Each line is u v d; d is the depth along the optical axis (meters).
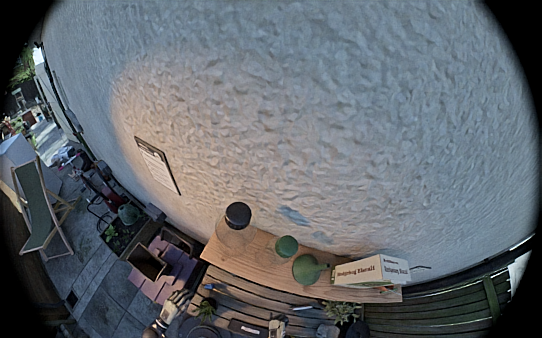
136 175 0.579
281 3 0.077
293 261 0.360
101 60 0.149
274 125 0.172
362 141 0.146
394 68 0.083
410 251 0.276
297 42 0.101
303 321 0.513
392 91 0.098
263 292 0.608
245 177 0.261
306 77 0.122
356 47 0.086
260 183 0.259
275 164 0.216
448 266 0.294
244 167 0.243
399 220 0.208
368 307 0.938
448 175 0.114
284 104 0.150
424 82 0.075
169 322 0.260
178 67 0.146
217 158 0.250
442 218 0.161
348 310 0.467
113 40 0.115
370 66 0.092
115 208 0.988
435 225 0.180
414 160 0.130
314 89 0.128
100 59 0.147
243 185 0.281
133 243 0.834
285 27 0.093
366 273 0.232
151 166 0.385
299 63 0.115
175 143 0.263
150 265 0.507
